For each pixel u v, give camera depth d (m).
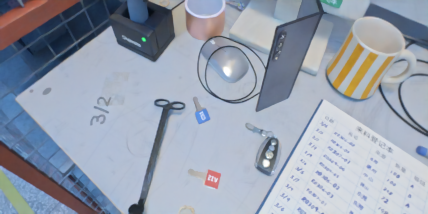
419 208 0.320
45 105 0.406
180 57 0.472
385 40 0.397
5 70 0.883
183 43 0.493
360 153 0.361
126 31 0.437
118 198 0.328
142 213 0.303
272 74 0.343
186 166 0.354
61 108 0.403
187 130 0.386
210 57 0.446
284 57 0.325
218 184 0.338
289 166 0.347
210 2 0.523
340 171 0.345
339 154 0.359
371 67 0.367
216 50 0.449
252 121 0.397
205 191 0.335
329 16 0.551
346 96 0.429
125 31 0.438
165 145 0.371
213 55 0.448
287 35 0.294
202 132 0.384
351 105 0.419
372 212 0.316
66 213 1.213
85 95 0.418
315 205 0.319
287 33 0.291
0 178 1.299
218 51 0.450
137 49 0.462
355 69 0.383
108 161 0.355
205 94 0.425
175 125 0.390
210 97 0.421
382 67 0.364
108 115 0.398
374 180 0.339
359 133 0.379
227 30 0.518
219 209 0.323
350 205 0.320
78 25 1.024
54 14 0.448
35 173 0.565
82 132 0.380
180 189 0.336
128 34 0.440
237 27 0.499
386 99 0.422
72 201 0.722
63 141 0.371
